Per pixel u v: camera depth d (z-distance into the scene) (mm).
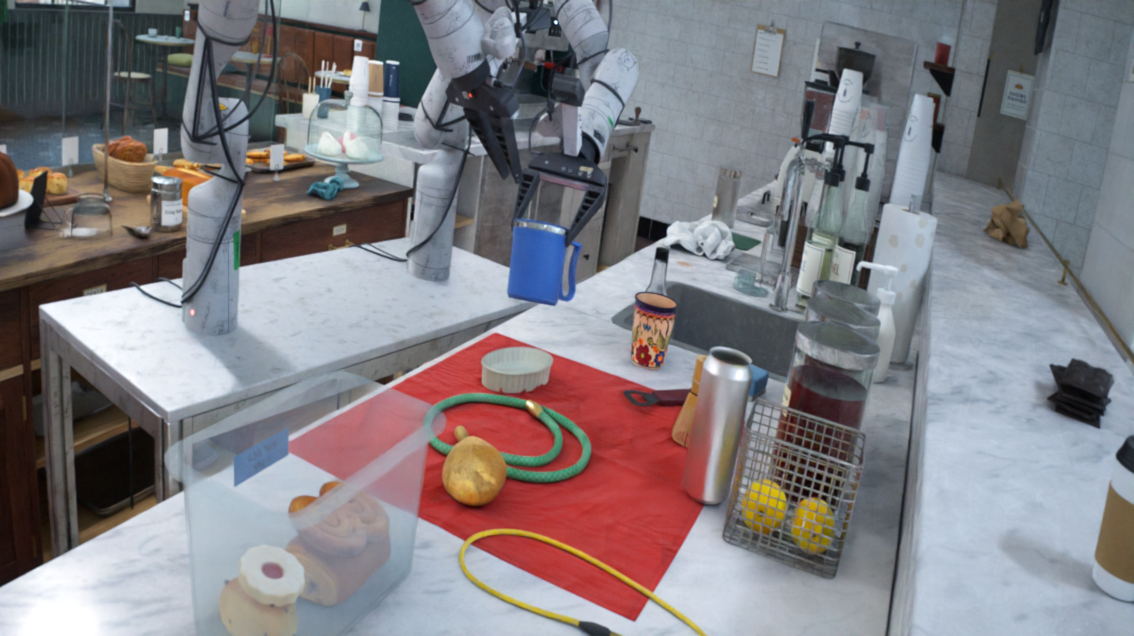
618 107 1445
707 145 6740
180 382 1215
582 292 1879
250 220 2436
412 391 1273
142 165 2474
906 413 1537
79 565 771
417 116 1788
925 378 1130
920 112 2182
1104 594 631
